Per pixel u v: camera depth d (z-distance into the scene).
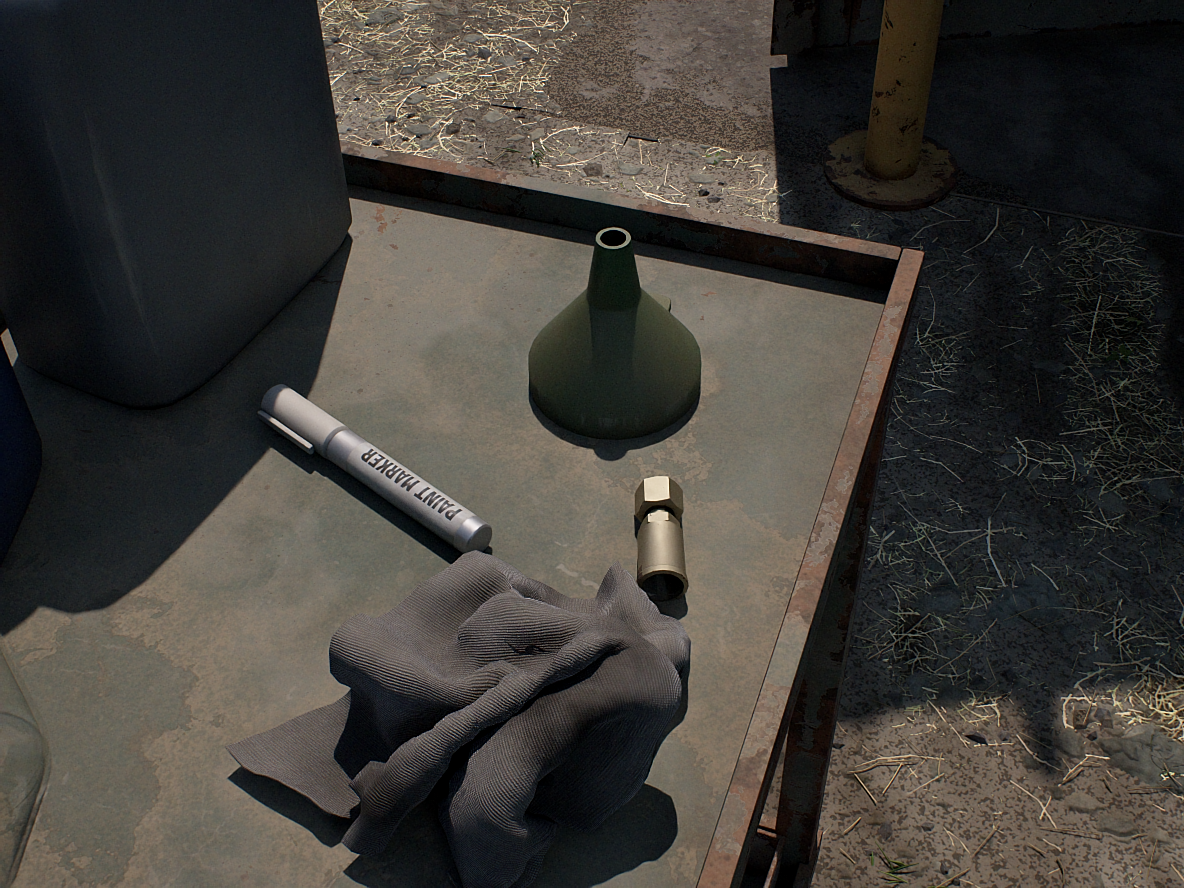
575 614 0.564
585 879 0.554
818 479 0.694
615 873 0.556
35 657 0.631
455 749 0.538
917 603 1.652
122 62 0.612
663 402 0.709
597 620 0.558
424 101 2.379
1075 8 2.412
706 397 0.734
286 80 0.716
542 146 2.284
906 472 1.792
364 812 0.546
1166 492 1.760
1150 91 2.351
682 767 0.587
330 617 0.643
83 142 0.619
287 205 0.750
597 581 0.654
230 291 0.730
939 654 1.603
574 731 0.530
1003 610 1.643
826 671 0.991
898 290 0.754
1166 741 1.520
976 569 1.685
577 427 0.714
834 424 0.719
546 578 0.656
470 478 0.699
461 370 0.751
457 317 0.780
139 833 0.571
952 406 1.869
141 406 0.725
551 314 0.780
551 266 0.808
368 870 0.559
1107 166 2.212
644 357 0.703
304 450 0.703
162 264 0.680
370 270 0.808
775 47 2.397
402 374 0.750
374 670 0.559
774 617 0.638
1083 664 1.590
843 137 2.265
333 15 2.575
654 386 0.706
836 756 1.517
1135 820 1.458
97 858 0.564
